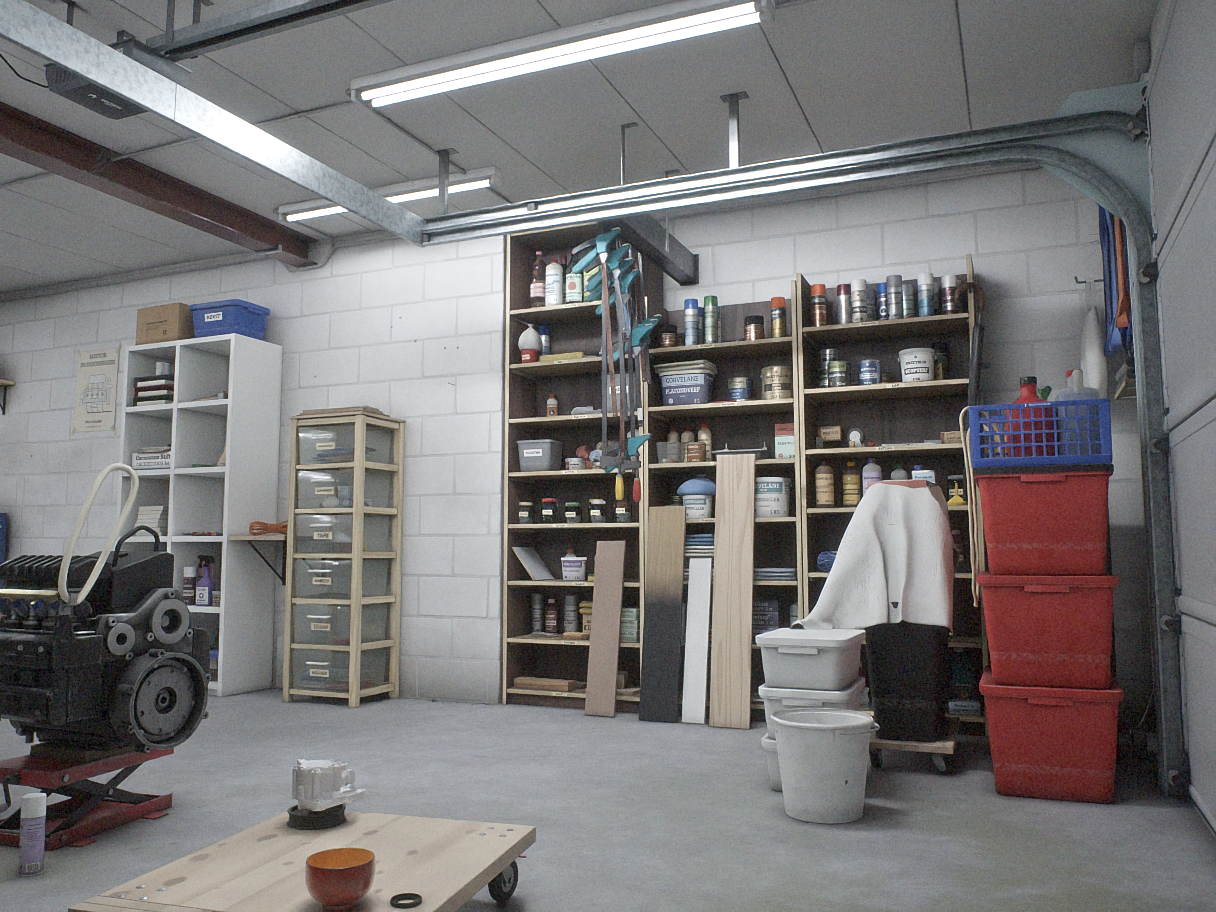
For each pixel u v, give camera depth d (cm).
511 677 456.8
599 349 480.9
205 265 554.9
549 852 230.4
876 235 432.9
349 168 424.2
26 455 601.5
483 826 201.5
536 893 202.7
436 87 335.9
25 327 613.6
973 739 364.5
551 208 376.8
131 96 267.8
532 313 469.0
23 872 210.4
